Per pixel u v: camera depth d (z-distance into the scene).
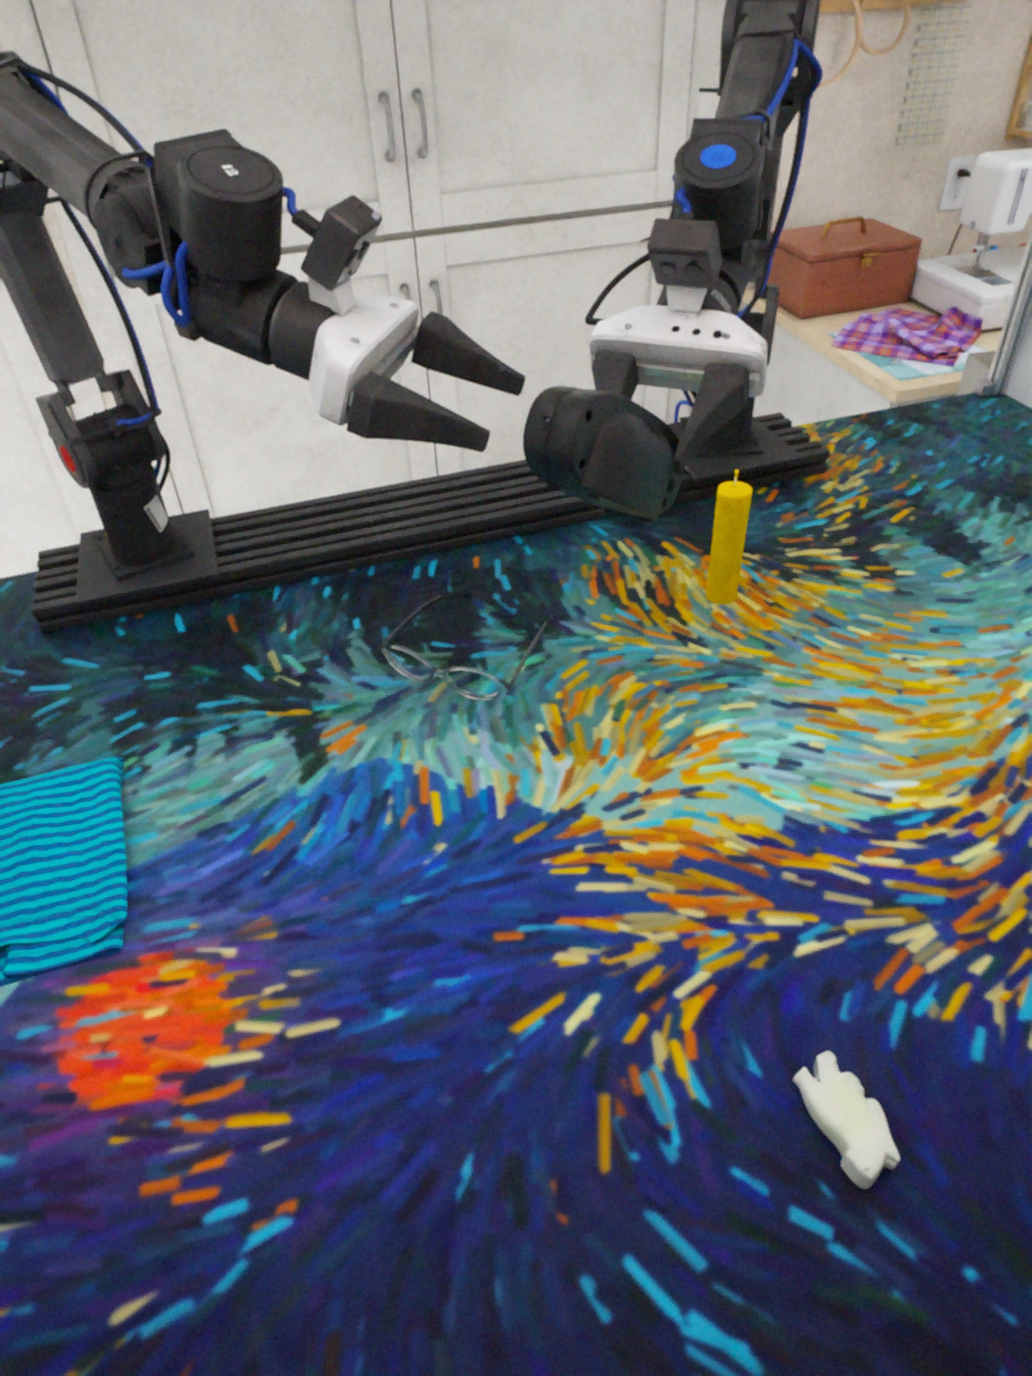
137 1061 0.588
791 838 0.704
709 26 1.788
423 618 0.933
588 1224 0.507
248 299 0.578
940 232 2.215
